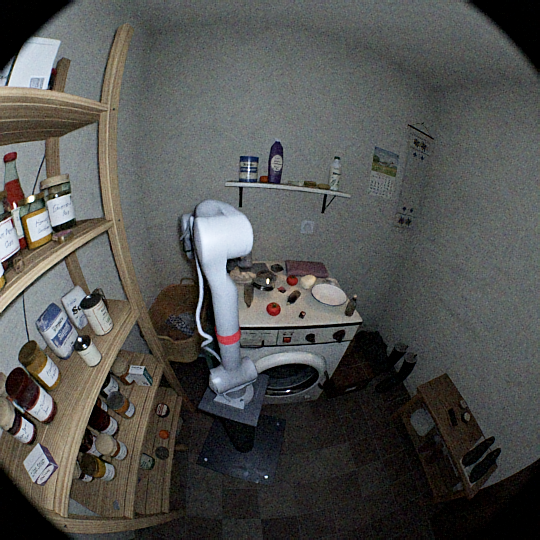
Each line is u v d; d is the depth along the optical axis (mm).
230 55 628
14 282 117
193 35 507
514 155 330
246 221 253
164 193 998
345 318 767
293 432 967
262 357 842
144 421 461
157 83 649
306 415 1077
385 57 608
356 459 764
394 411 1035
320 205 1136
